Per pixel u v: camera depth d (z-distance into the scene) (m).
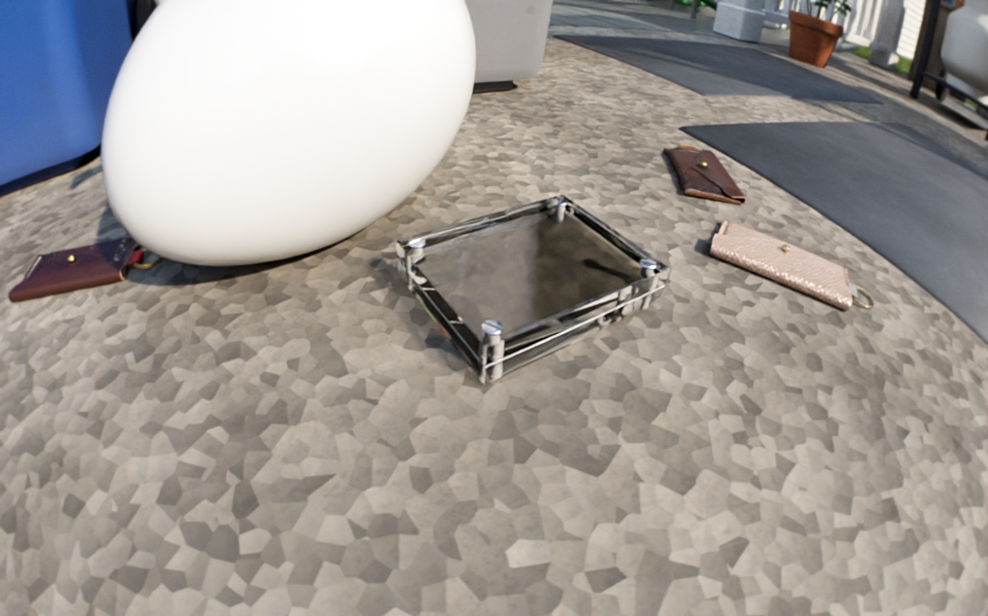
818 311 0.291
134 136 0.194
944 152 0.708
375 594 0.154
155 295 0.278
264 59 0.205
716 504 0.185
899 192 0.477
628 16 1.619
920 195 0.482
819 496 0.184
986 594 0.118
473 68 0.310
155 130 0.195
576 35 1.082
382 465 0.199
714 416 0.223
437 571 0.163
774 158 0.505
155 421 0.204
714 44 1.249
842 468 0.195
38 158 0.393
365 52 0.228
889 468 0.191
